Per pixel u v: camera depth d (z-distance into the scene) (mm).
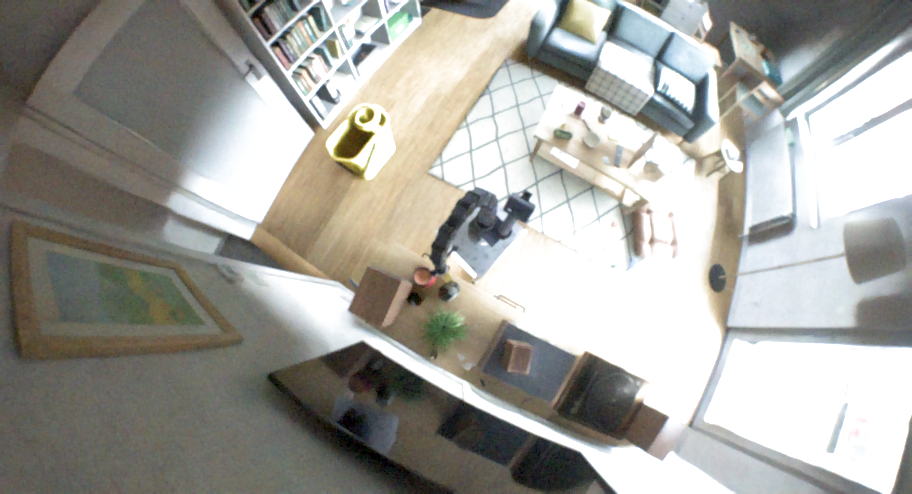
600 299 1884
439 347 1223
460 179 2218
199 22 987
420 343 1364
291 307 1005
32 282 162
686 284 1804
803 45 1050
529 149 2231
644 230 1841
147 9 692
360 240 2182
